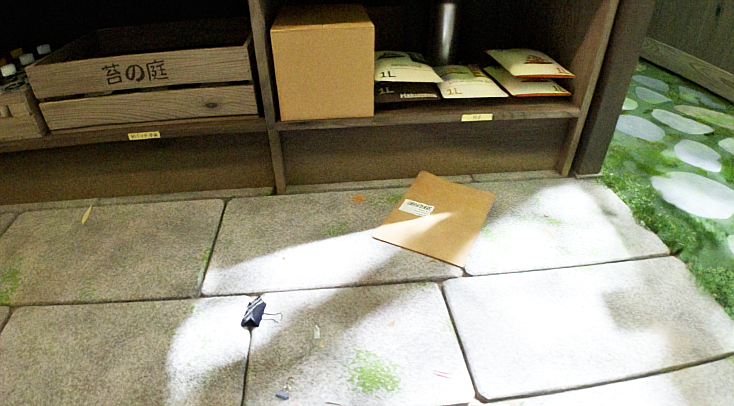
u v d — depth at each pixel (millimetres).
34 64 836
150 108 908
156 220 962
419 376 632
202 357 660
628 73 925
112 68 843
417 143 1042
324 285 793
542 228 927
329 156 1039
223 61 865
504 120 1027
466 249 865
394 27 1287
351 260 847
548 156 1107
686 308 722
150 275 813
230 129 933
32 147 898
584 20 935
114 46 1135
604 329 694
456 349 671
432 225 930
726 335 664
